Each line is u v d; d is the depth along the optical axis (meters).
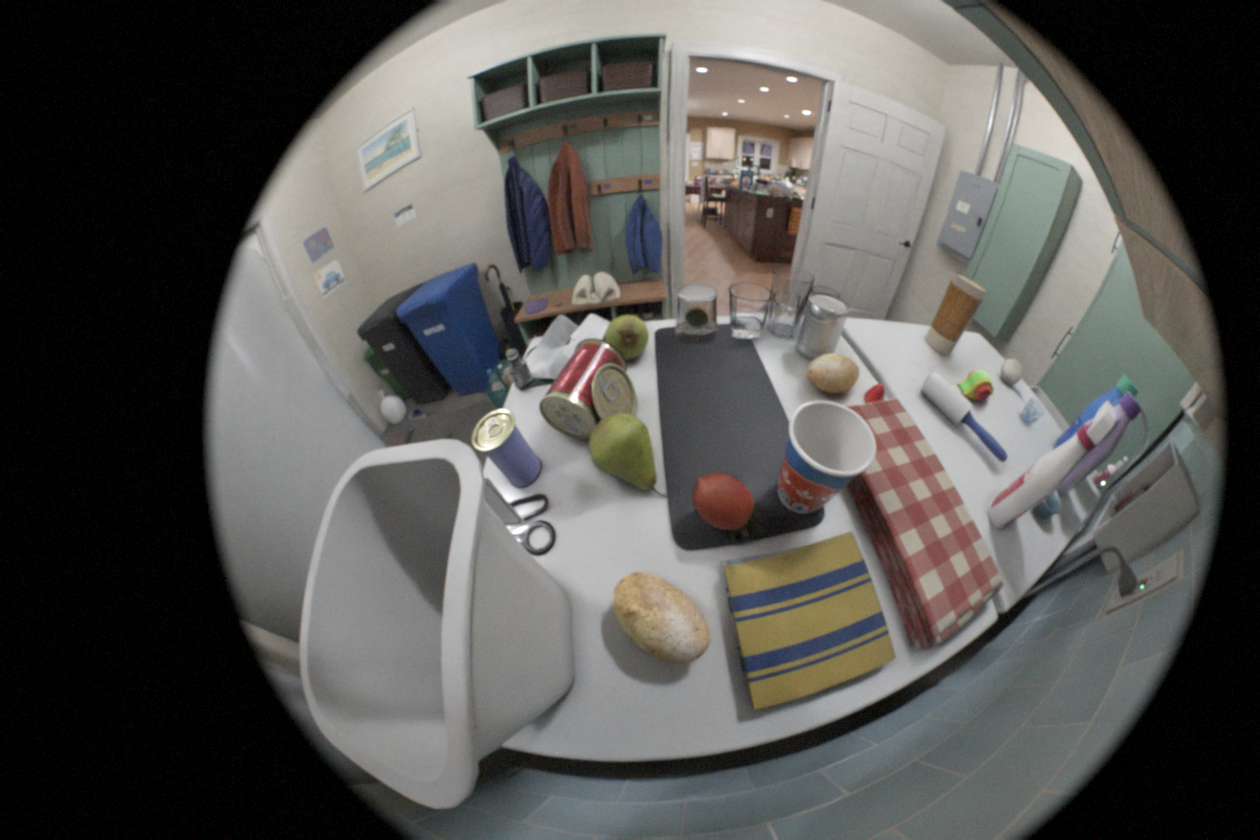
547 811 0.096
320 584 0.055
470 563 0.092
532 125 0.902
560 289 1.841
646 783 0.188
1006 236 0.913
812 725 0.188
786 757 0.225
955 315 0.530
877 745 0.183
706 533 0.318
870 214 1.628
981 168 0.915
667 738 0.178
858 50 0.680
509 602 0.133
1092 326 0.512
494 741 0.065
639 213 1.501
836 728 0.272
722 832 0.094
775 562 0.280
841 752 0.198
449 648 0.066
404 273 1.246
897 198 1.490
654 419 0.422
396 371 1.355
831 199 1.587
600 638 0.238
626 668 0.222
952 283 0.504
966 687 0.208
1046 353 0.984
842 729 0.262
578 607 0.256
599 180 1.312
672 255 1.847
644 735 0.178
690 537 0.314
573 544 0.299
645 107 1.010
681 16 0.530
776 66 0.858
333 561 0.072
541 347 0.509
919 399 0.491
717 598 0.276
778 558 0.283
